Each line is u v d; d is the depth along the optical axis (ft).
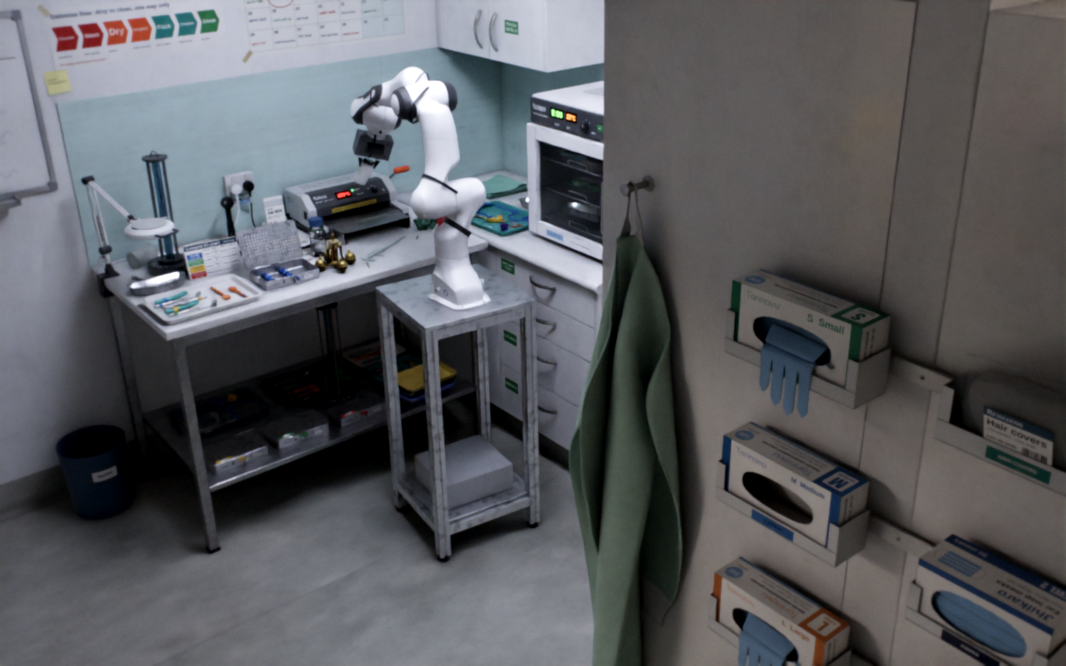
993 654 4.566
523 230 13.609
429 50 14.698
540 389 13.465
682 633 6.918
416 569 11.874
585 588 11.535
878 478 5.269
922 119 4.541
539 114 12.657
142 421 13.413
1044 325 4.359
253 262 12.176
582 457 6.333
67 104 11.887
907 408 5.015
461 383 14.122
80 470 12.472
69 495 13.301
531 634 10.876
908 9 4.453
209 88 12.871
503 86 15.607
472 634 10.887
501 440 14.415
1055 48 4.020
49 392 12.791
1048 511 4.576
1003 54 4.185
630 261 6.111
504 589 11.537
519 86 15.304
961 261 4.579
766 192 5.337
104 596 11.513
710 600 6.070
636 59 5.809
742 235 5.545
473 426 14.770
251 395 13.845
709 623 6.135
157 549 12.273
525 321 11.423
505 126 15.839
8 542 12.433
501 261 13.369
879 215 4.845
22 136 11.679
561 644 10.735
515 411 14.086
